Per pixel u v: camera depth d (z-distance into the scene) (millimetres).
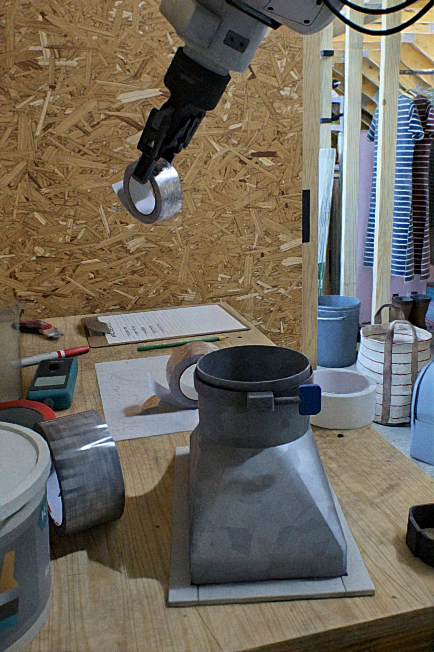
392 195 3276
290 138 1458
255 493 522
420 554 530
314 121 1577
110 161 1371
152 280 1464
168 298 1486
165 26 1326
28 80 1287
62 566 540
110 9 1291
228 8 690
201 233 1464
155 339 1177
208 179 1435
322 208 3778
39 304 1413
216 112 1400
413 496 629
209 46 712
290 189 1491
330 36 3783
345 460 706
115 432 793
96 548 563
